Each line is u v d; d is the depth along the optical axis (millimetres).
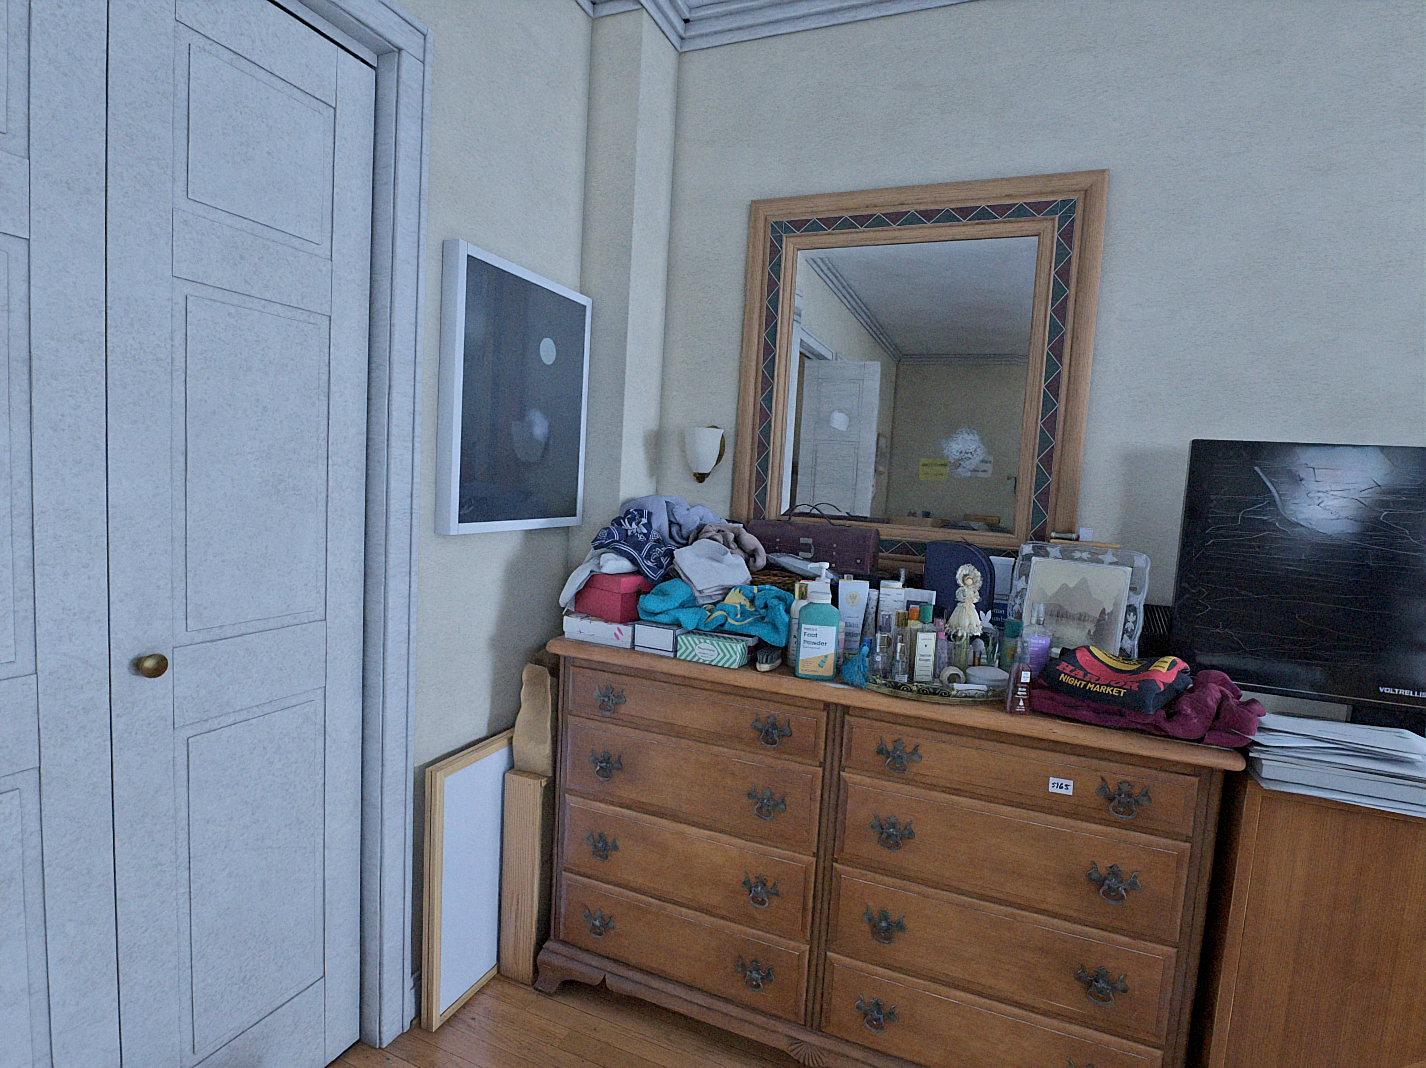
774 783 1472
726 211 2011
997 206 1716
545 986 1701
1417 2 1425
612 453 1951
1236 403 1584
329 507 1343
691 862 1555
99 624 1007
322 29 1245
